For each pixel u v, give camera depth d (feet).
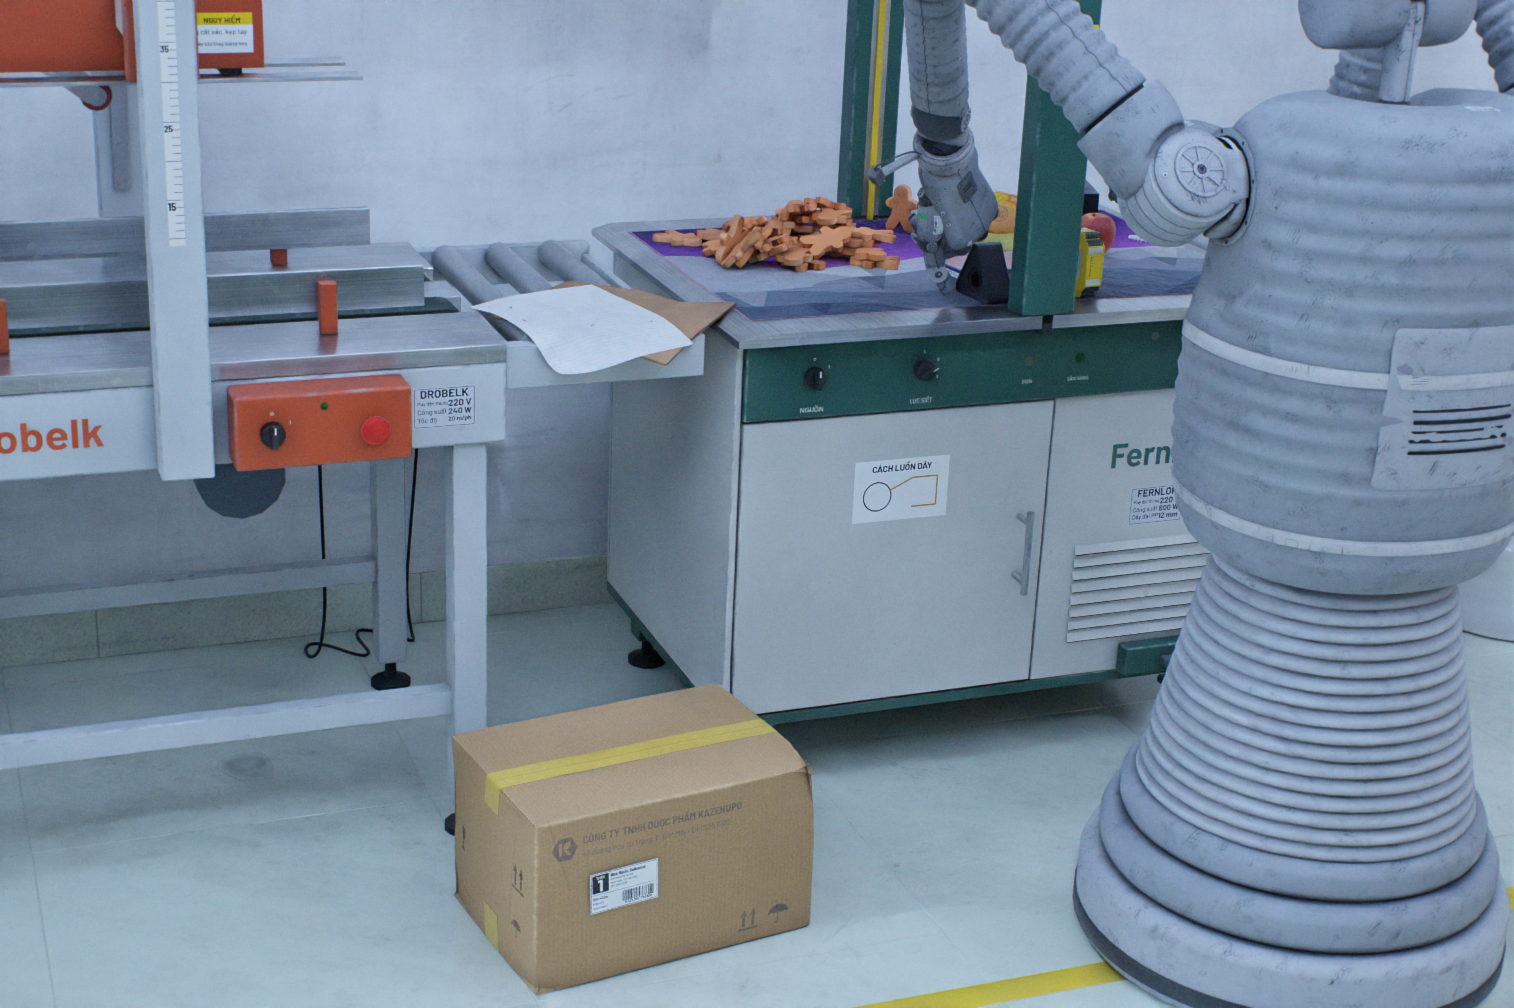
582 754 10.093
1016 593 11.762
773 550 11.138
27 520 12.481
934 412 11.207
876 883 10.800
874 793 11.684
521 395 13.304
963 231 10.872
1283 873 9.539
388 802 11.370
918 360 11.042
